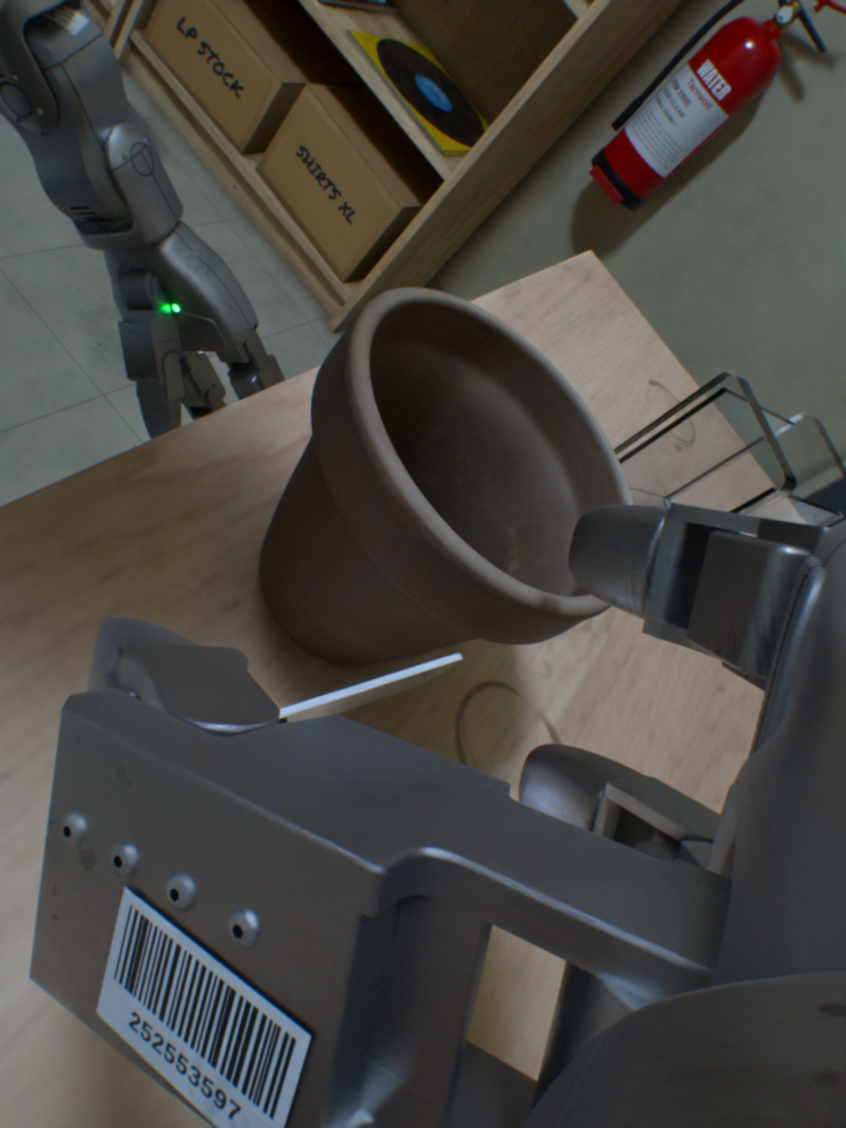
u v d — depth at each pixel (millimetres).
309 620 247
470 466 283
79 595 224
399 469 183
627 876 54
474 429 276
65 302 1370
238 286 464
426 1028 54
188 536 258
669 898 52
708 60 1426
